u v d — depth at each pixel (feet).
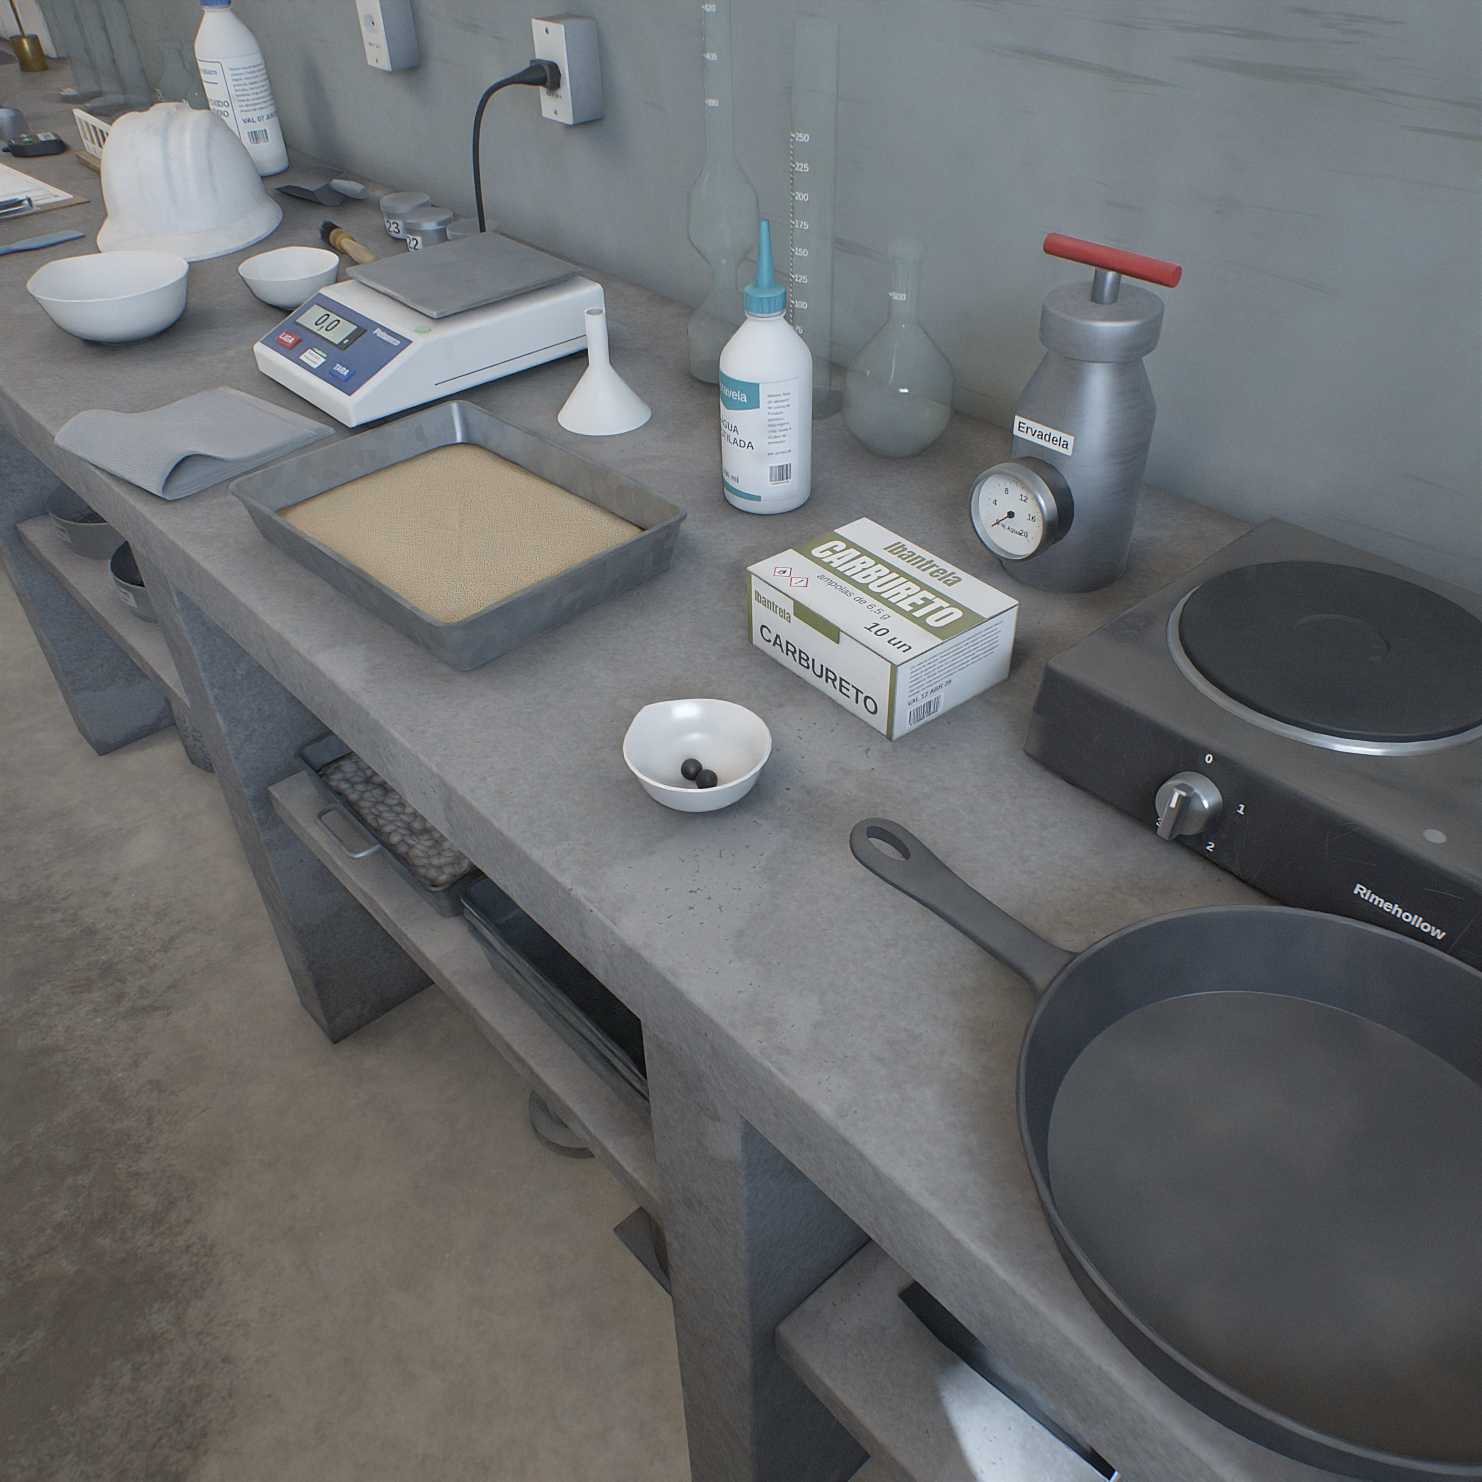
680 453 3.757
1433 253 2.761
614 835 2.462
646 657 2.934
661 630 3.021
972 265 3.681
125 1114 5.482
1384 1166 1.850
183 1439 4.442
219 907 6.433
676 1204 3.059
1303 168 2.884
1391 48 2.656
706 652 2.945
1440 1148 1.872
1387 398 2.965
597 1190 5.139
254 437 3.841
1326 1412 1.589
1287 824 2.184
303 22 5.959
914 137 3.640
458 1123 5.401
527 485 3.493
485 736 2.715
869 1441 3.003
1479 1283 1.714
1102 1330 1.691
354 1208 5.105
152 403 4.110
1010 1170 1.877
